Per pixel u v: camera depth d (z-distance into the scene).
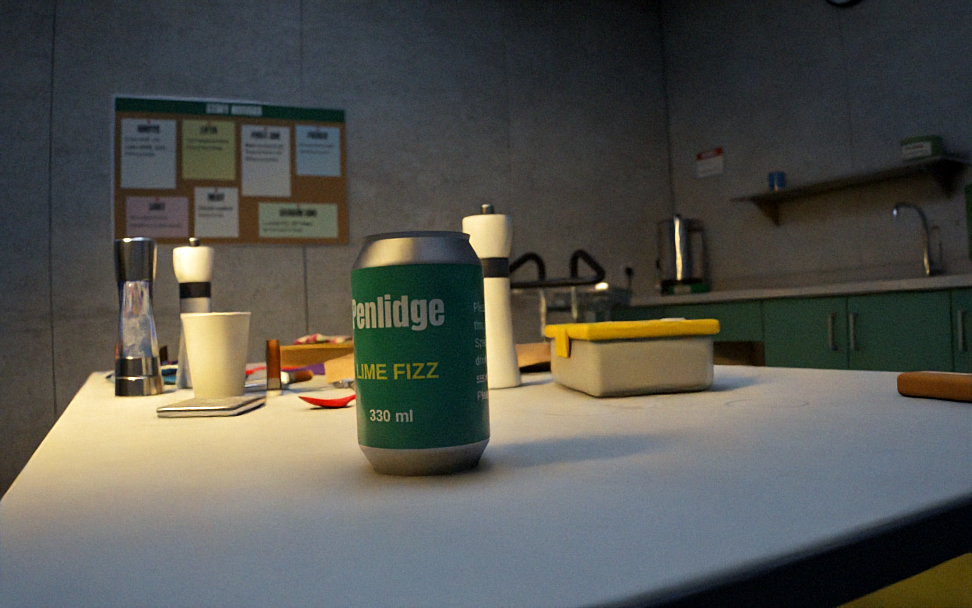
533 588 0.193
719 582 0.198
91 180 2.862
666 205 4.189
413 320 0.343
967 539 0.255
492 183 3.690
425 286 0.344
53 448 0.457
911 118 2.852
